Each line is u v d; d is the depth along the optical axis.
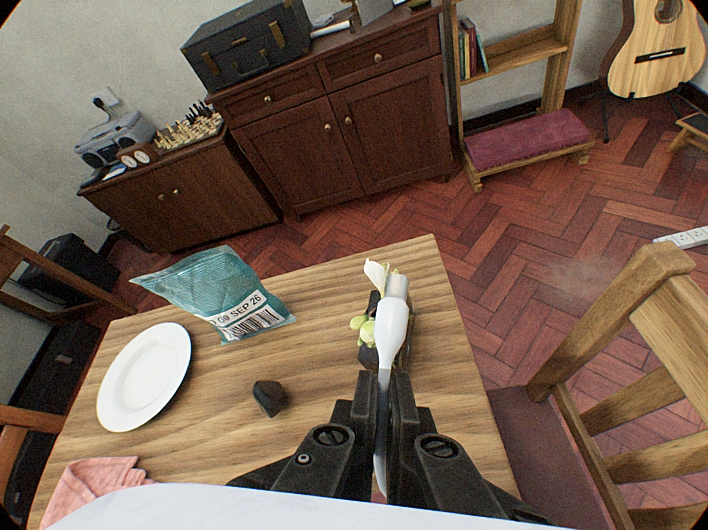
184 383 0.520
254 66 1.164
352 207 1.786
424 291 0.480
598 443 0.865
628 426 0.866
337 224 1.742
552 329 1.076
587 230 1.250
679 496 0.753
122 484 0.430
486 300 1.214
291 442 0.410
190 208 1.712
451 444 0.078
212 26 1.173
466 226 1.454
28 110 1.639
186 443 0.455
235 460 0.418
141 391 0.533
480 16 1.415
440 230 1.488
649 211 1.214
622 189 1.309
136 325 0.646
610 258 1.156
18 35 1.366
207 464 0.427
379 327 0.116
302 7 1.214
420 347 0.431
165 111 1.684
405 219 1.602
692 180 1.233
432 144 1.448
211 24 1.209
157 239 1.891
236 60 1.145
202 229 1.843
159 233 1.851
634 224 1.203
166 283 0.410
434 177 1.719
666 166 1.307
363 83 1.215
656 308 0.281
